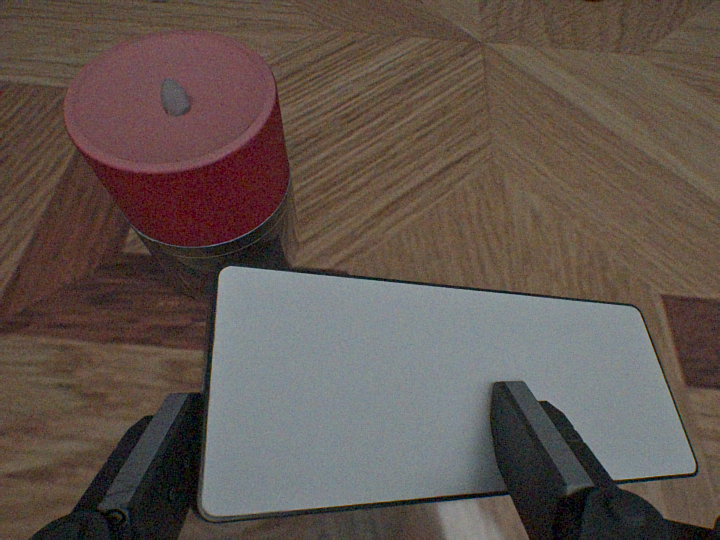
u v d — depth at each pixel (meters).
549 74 0.339
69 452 0.199
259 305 0.112
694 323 0.245
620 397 0.144
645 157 0.302
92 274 0.241
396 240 0.261
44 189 0.265
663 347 0.237
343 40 0.346
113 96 0.168
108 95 0.167
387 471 0.106
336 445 0.104
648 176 0.294
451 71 0.335
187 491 0.104
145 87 0.173
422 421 0.115
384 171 0.285
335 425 0.106
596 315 0.157
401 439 0.111
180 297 0.237
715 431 0.217
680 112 0.326
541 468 0.090
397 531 0.191
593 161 0.298
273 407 0.103
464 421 0.119
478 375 0.127
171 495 0.093
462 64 0.339
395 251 0.257
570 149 0.303
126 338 0.225
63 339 0.223
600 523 0.074
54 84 0.307
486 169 0.290
